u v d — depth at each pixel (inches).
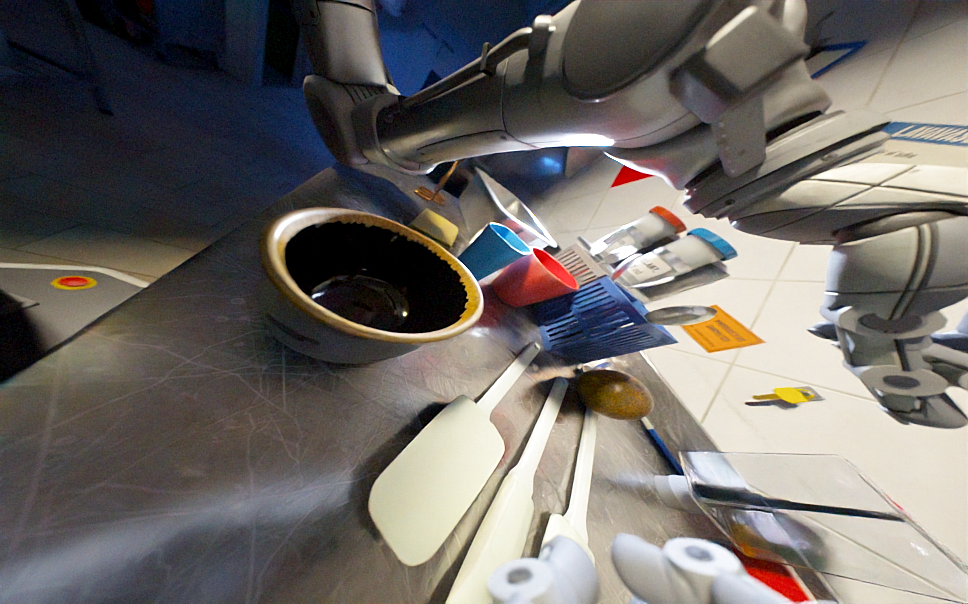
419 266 6.93
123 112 42.63
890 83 14.29
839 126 3.54
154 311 4.32
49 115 34.64
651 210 18.40
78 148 33.98
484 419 6.40
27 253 24.24
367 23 7.76
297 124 81.79
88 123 37.36
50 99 36.31
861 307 3.71
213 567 3.01
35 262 24.15
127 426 3.33
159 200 35.90
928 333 3.39
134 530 2.87
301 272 5.51
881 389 3.83
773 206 4.23
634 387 9.21
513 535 4.97
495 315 11.91
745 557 8.72
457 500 4.72
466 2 138.14
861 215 3.55
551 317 13.68
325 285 6.26
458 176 72.77
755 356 13.38
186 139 47.24
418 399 6.28
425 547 3.94
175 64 62.32
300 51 98.06
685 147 4.52
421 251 6.53
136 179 35.96
